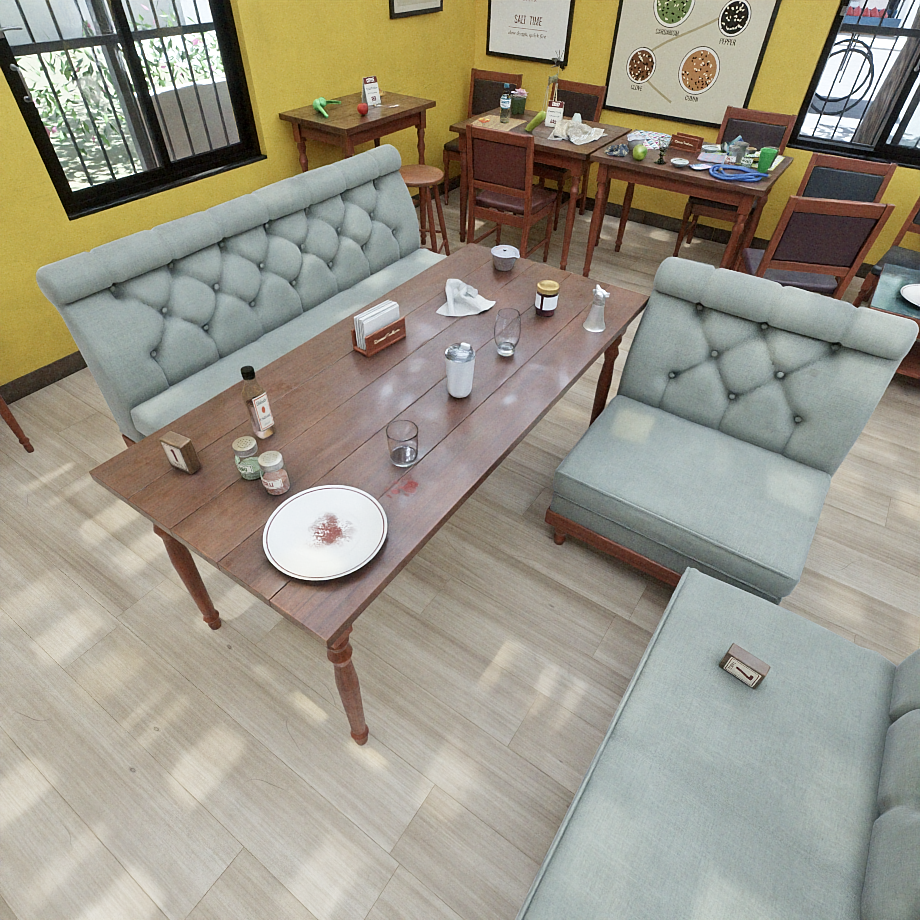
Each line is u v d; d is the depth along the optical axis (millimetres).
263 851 1495
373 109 3421
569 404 2874
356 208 2790
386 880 1455
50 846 1496
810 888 1121
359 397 1659
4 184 2436
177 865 1471
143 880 1447
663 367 2118
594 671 1865
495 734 1716
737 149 3146
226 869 1466
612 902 1086
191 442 1384
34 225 2582
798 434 1959
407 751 1677
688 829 1183
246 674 1835
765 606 1566
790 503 1846
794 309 1841
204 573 2109
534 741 1704
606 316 2020
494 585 2094
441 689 1812
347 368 1763
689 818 1199
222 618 1977
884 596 2094
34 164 2493
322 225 2649
